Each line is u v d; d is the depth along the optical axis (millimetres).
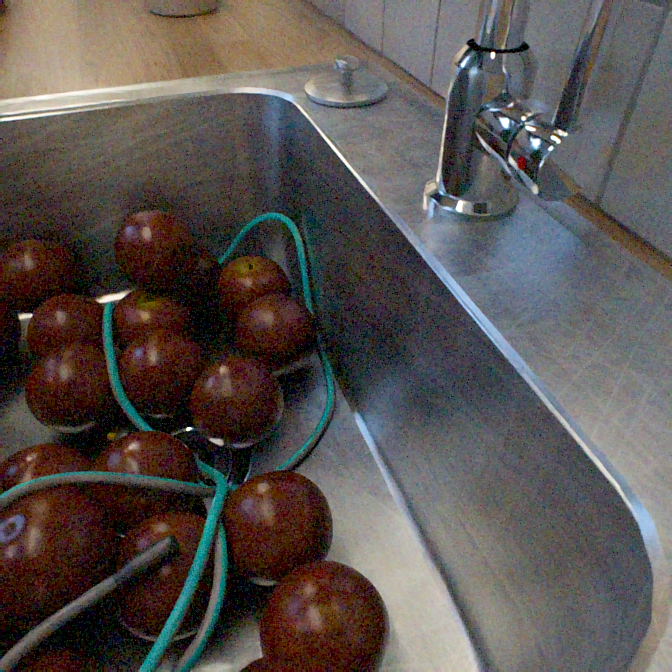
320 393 439
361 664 251
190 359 392
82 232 486
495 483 255
